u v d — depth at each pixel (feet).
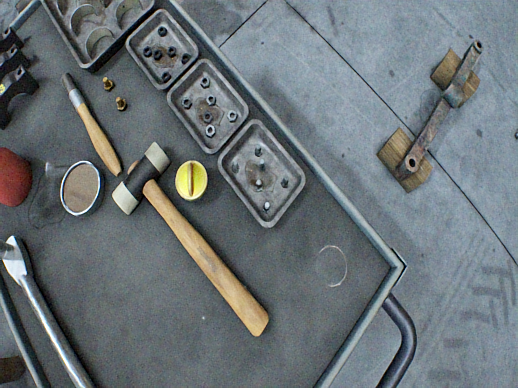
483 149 4.587
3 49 1.655
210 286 1.409
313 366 1.322
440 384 3.651
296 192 1.449
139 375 1.297
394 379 1.282
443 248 4.148
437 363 3.727
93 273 1.412
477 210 4.313
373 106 4.740
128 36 1.744
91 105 1.657
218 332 1.356
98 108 1.652
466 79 4.073
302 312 1.385
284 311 1.385
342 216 1.509
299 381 1.305
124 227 1.476
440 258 4.109
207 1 5.260
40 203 1.497
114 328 1.348
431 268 4.071
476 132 4.668
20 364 3.560
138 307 1.377
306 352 1.338
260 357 1.330
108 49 1.655
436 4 5.404
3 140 1.595
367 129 4.629
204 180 1.417
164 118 1.639
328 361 1.328
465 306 3.925
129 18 1.810
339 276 1.430
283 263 1.443
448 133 4.646
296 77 4.856
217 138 1.597
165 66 1.714
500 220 4.266
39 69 1.727
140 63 1.634
